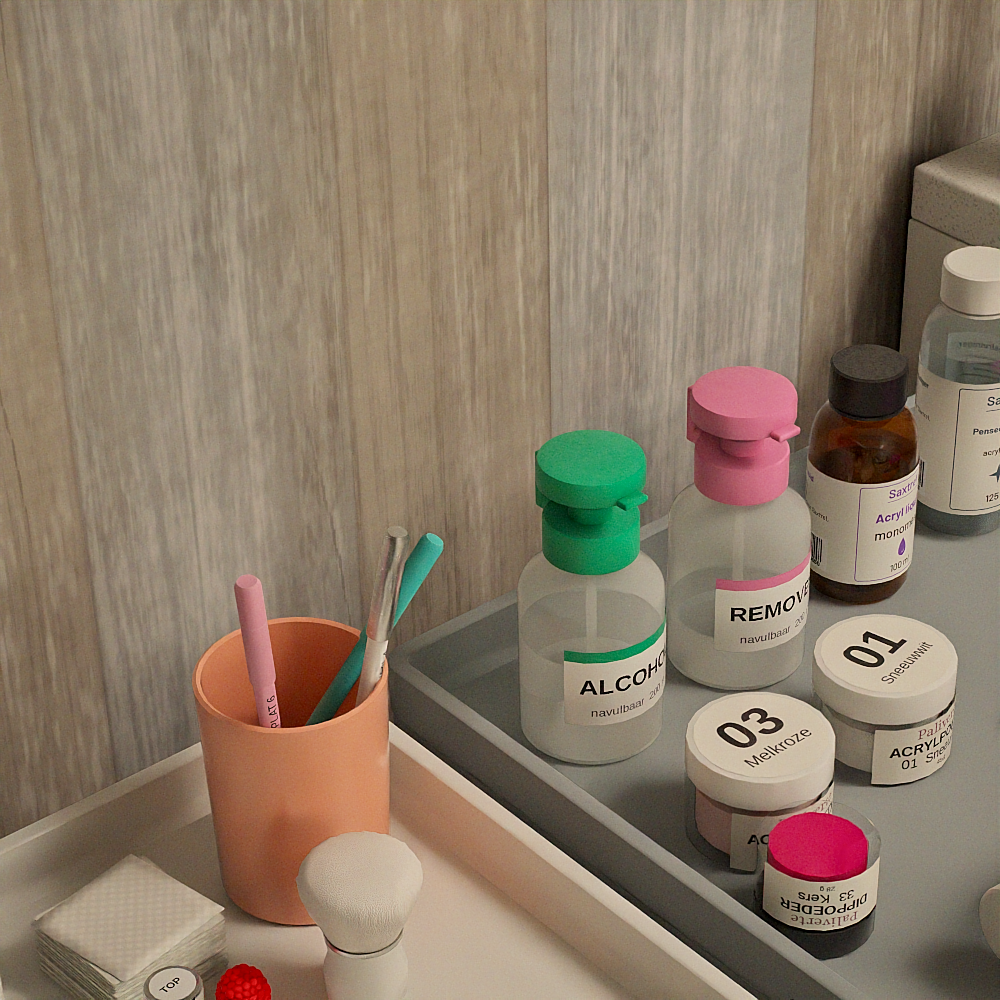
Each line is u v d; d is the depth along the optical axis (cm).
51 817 98.2
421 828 101.1
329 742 91.6
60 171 96.1
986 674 108.9
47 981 94.1
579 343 118.8
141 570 106.9
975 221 125.2
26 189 95.4
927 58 126.8
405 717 106.5
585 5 110.2
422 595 118.9
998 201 123.7
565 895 95.4
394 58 104.4
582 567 100.1
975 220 125.2
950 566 115.9
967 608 113.0
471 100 108.1
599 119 113.6
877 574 112.2
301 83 101.8
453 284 111.9
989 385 113.0
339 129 104.1
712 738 98.2
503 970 94.1
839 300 130.2
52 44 93.6
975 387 113.0
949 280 112.1
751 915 92.7
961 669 109.2
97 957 91.5
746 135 120.4
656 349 122.5
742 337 126.4
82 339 100.0
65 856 98.7
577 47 110.9
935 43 126.8
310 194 104.5
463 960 94.6
